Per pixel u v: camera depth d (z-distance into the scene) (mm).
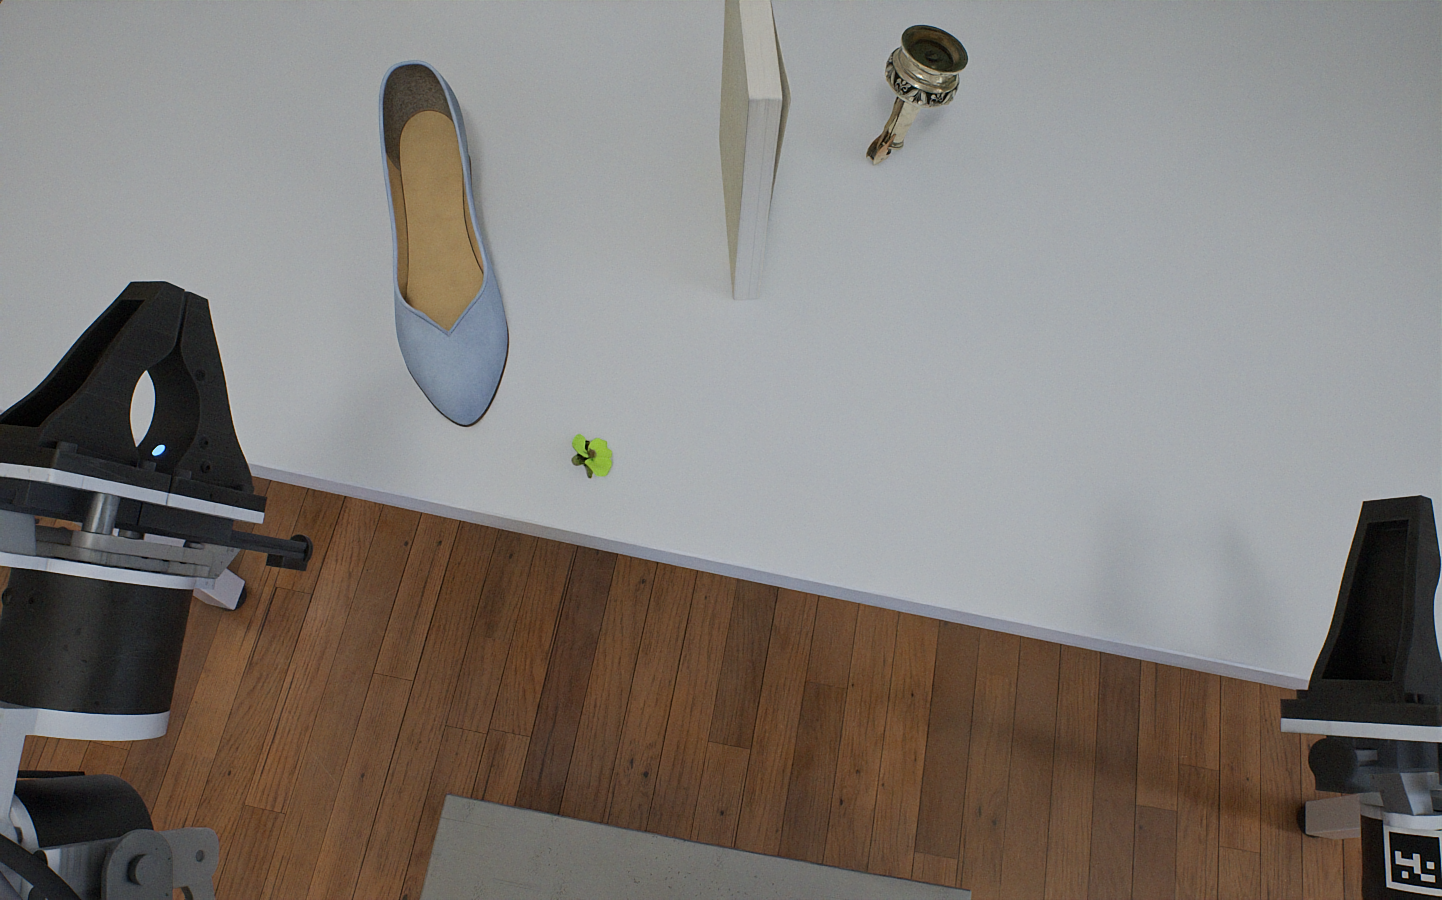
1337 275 776
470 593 1391
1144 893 1276
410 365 694
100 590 313
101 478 310
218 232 750
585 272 749
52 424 303
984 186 793
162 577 327
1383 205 805
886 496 691
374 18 836
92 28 822
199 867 337
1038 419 718
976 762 1331
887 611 1405
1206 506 698
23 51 810
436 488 680
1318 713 296
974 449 707
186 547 370
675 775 1311
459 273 734
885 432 709
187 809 1267
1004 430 714
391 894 1241
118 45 816
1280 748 1352
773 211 776
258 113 794
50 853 289
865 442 706
